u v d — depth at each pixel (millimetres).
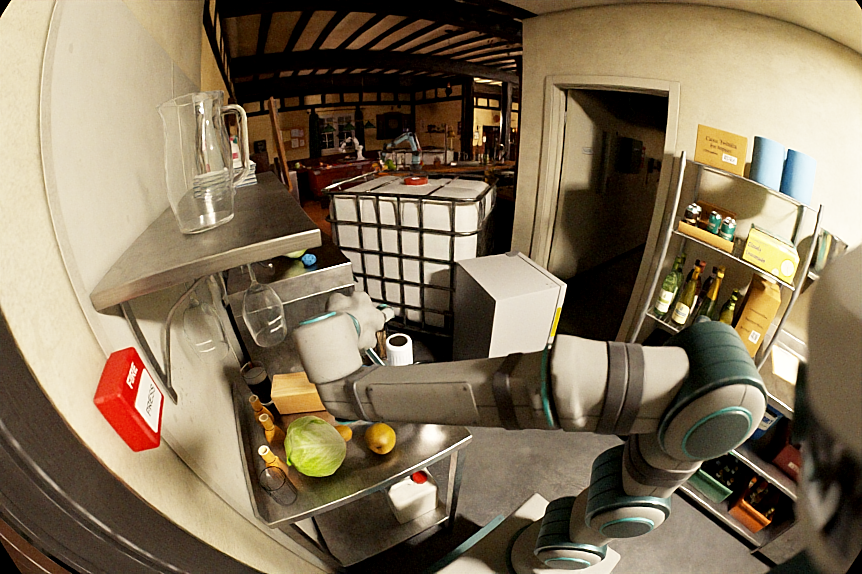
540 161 2189
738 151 751
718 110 981
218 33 1534
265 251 307
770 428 755
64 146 136
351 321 448
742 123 886
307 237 329
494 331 1539
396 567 992
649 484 211
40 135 87
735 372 141
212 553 216
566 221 2435
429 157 5081
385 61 4317
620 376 196
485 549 474
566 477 1391
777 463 626
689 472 186
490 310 1523
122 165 304
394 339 808
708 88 976
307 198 7281
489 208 2494
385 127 8893
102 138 226
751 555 508
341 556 866
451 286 2188
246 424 740
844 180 413
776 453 657
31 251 98
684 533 879
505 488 1375
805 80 425
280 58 3454
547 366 239
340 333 370
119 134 281
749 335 900
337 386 355
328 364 356
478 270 1731
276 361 1226
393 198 2130
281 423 763
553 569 351
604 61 1449
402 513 966
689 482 1068
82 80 138
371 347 540
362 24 2816
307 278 1169
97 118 201
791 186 577
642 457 217
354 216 2207
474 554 466
